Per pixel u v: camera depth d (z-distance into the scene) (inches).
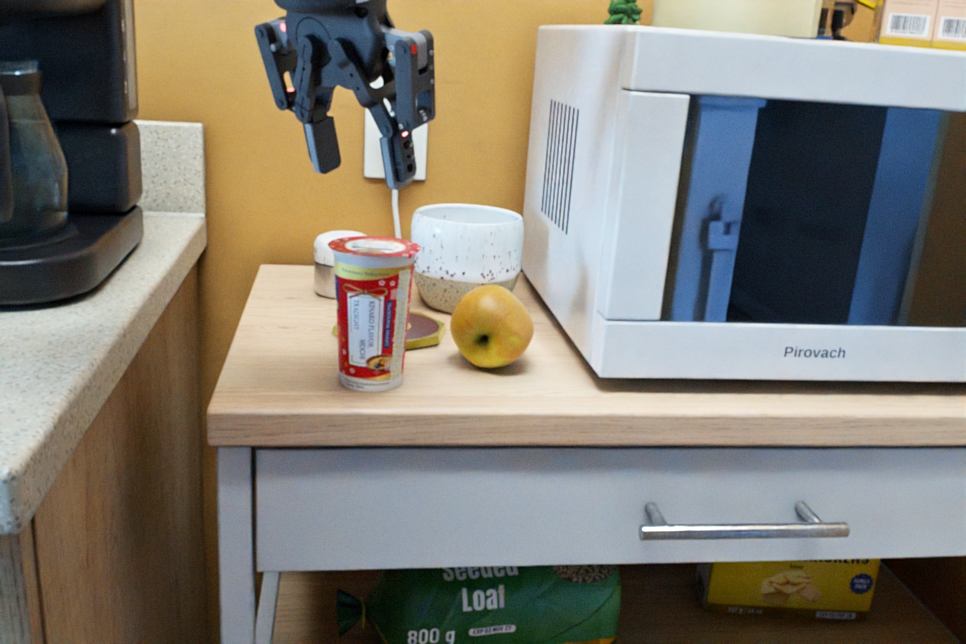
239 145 40.16
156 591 33.61
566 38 33.72
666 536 27.43
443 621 34.44
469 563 28.77
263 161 40.51
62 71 30.08
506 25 40.18
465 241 34.28
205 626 46.40
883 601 43.15
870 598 41.10
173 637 37.28
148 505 31.92
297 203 41.29
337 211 41.65
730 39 25.89
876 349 29.66
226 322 42.52
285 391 27.36
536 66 38.96
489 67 40.63
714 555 29.98
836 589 40.93
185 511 39.67
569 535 28.97
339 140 40.69
